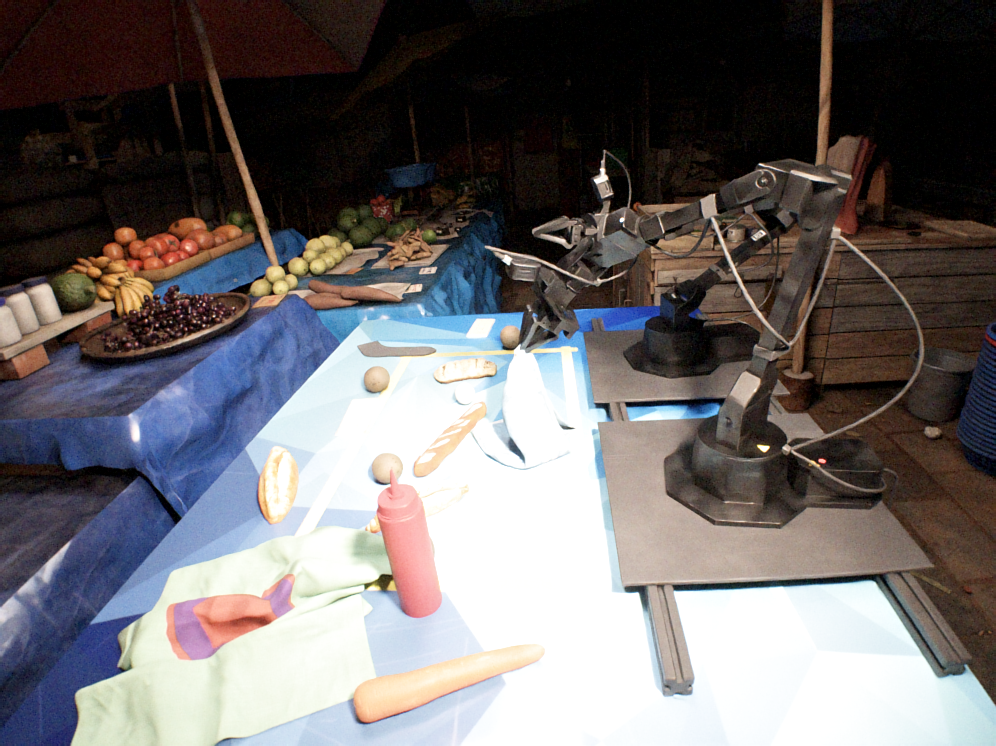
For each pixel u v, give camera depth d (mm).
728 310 2448
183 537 795
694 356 1122
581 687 534
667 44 6553
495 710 518
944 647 489
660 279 2385
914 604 542
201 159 4216
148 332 1323
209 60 2098
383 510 572
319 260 2565
